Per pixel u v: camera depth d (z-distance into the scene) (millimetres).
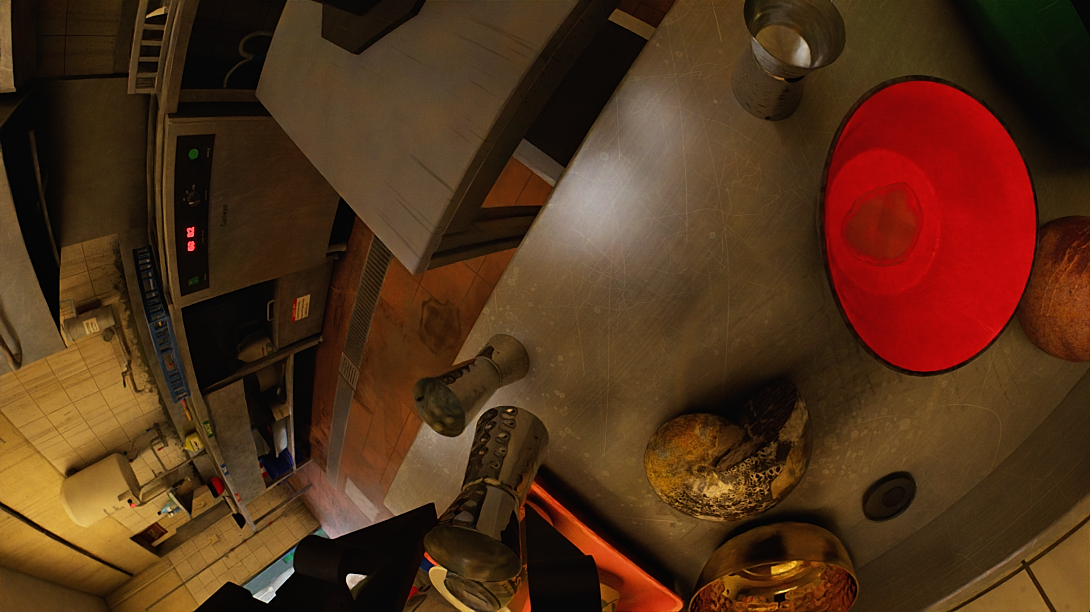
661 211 211
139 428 1309
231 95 616
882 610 134
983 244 81
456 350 1325
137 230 876
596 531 287
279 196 959
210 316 1571
